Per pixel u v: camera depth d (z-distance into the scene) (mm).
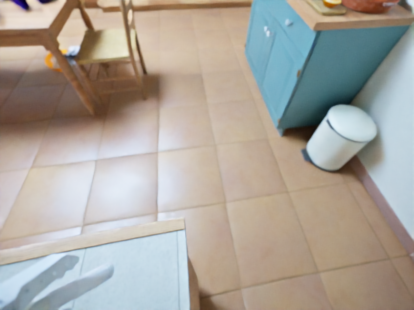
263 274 1068
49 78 1923
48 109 1693
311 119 1495
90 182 1331
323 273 1081
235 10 2937
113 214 1218
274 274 1069
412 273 1102
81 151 1466
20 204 1240
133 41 1559
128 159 1440
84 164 1406
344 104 1421
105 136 1550
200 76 2014
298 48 1116
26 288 166
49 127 1584
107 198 1273
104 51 1466
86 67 2040
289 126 1517
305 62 1080
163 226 383
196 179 1369
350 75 1209
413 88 1038
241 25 2672
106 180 1343
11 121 1608
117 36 1593
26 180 1328
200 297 1005
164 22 2649
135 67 1528
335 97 1345
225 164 1443
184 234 378
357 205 1301
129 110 1715
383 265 1115
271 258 1111
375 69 1205
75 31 2441
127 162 1426
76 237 368
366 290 1048
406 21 988
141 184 1334
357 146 1190
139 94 1834
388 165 1210
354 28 970
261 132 1624
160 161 1440
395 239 1194
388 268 1108
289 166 1451
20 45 1176
